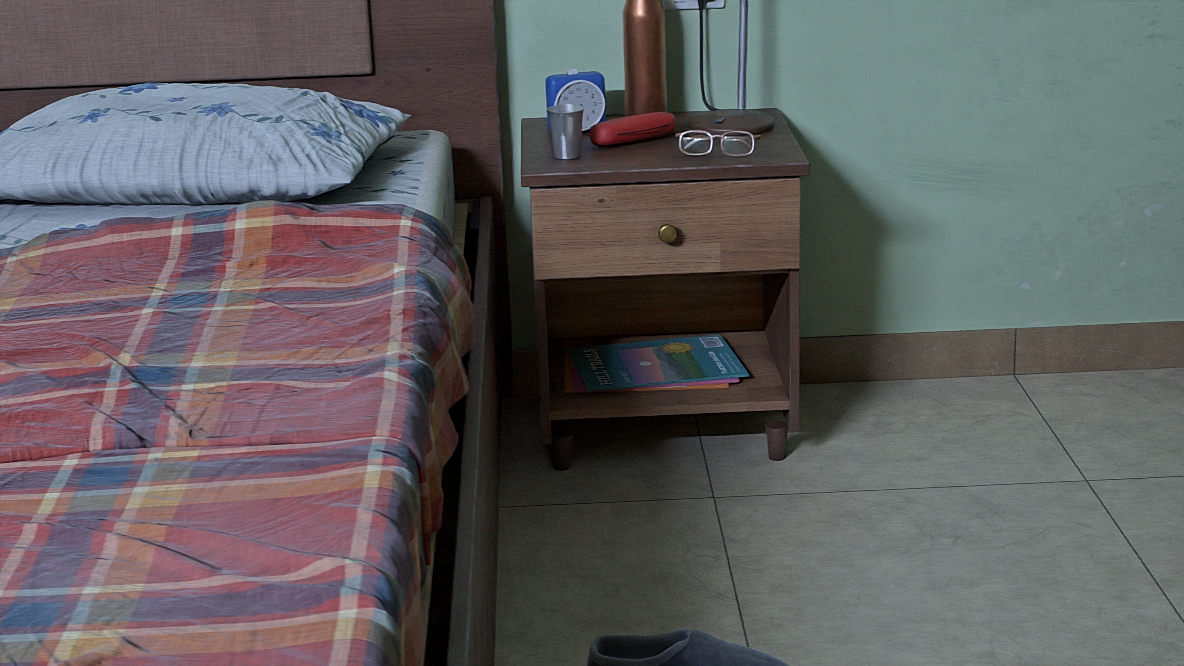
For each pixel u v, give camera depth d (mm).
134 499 1789
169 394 2027
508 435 3350
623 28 3223
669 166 2993
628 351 3350
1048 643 2591
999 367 3536
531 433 3355
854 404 3432
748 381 3234
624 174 2985
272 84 3267
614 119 3135
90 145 2738
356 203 2758
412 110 3290
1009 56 3353
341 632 1514
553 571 2846
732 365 3267
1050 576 2776
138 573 1641
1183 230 3469
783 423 3201
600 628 2674
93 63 3228
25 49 3216
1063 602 2700
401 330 2176
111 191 2740
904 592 2744
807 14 3316
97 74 3234
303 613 1555
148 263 2483
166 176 2707
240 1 3202
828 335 3512
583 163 3029
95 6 3196
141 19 3206
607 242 3022
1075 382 3497
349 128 2829
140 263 2484
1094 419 3328
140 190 2725
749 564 2845
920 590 2749
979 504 3016
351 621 1532
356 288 2352
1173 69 3370
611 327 3472
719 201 3006
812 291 3483
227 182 2699
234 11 3207
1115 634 2608
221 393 2029
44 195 2758
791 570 2822
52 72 3230
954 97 3374
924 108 3378
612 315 3464
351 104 2938
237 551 1669
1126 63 3364
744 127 3165
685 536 2943
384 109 3002
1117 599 2703
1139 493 3035
